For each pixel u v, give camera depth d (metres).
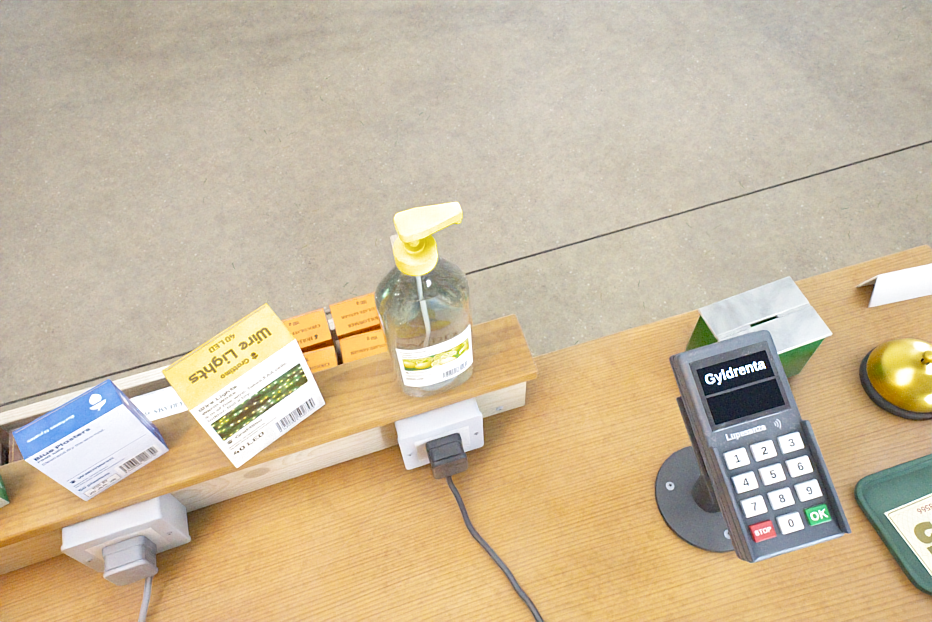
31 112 2.398
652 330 0.924
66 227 2.188
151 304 2.057
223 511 0.840
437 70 2.434
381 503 0.836
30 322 2.044
